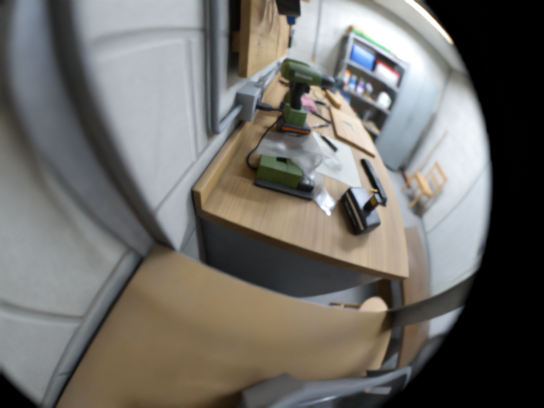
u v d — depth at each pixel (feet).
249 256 1.569
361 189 0.983
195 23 0.421
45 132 0.174
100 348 0.330
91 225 0.379
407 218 3.592
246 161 1.406
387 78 3.545
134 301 0.506
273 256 1.325
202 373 0.318
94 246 0.403
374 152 1.518
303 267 1.248
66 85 0.175
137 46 0.297
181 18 0.355
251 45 0.689
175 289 0.554
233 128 1.398
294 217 1.039
